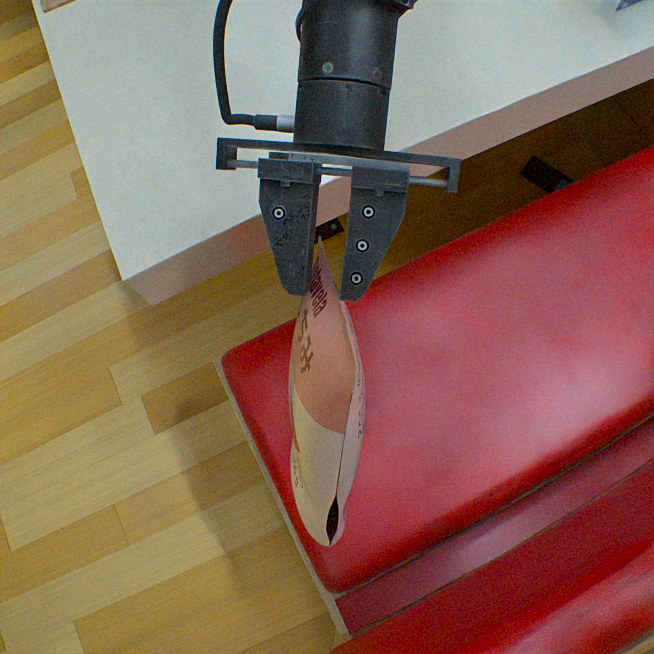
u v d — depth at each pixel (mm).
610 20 476
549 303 672
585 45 467
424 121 446
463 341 669
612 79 490
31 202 1285
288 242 321
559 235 701
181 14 511
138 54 496
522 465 609
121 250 424
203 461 1051
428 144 450
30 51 1473
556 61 461
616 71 478
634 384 629
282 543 990
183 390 1101
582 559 302
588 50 464
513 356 655
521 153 1235
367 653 342
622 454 648
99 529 1017
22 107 1398
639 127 1043
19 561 1002
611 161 1179
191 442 1064
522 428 623
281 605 953
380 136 297
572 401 629
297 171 302
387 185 298
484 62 465
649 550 270
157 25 509
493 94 452
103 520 1022
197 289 1172
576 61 461
